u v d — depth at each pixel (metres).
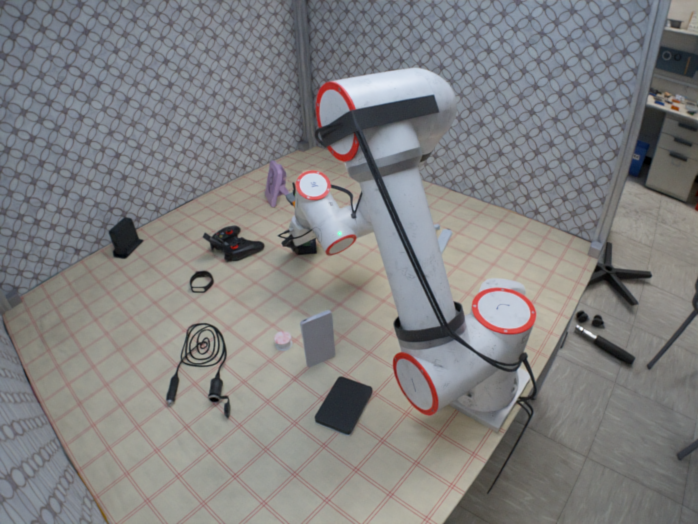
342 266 1.203
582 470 1.414
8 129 0.935
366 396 0.840
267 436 0.789
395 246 0.620
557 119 1.148
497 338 0.689
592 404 1.650
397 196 0.599
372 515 0.660
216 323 1.037
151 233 1.375
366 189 0.618
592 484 1.360
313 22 1.542
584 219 1.247
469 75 1.264
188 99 1.363
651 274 2.216
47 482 0.458
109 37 1.056
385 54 1.423
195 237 1.344
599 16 0.913
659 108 2.773
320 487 0.705
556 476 1.411
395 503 0.676
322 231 0.947
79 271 1.220
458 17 1.182
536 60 1.100
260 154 1.715
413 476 0.715
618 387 1.702
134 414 0.820
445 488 0.692
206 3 1.246
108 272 1.212
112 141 1.210
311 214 0.962
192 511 0.660
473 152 1.400
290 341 0.979
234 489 0.699
